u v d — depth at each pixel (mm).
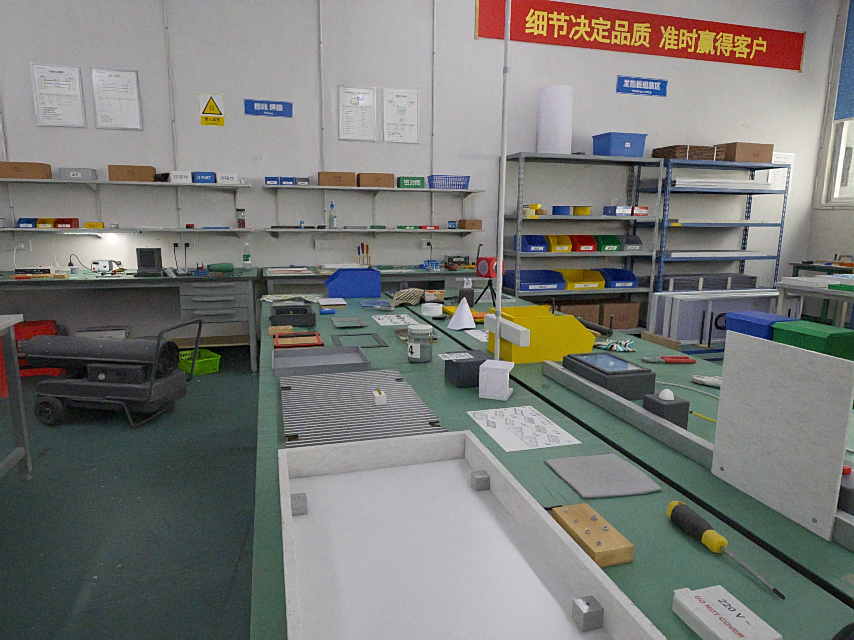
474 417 1308
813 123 6339
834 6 6136
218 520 2305
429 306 2618
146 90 4457
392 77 4966
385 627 636
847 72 6049
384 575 727
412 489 956
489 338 1955
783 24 5995
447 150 5222
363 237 5148
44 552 2077
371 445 1021
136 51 4390
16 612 1764
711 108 5933
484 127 5281
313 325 2359
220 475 2701
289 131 4808
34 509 2376
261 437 1180
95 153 4436
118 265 4625
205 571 1976
